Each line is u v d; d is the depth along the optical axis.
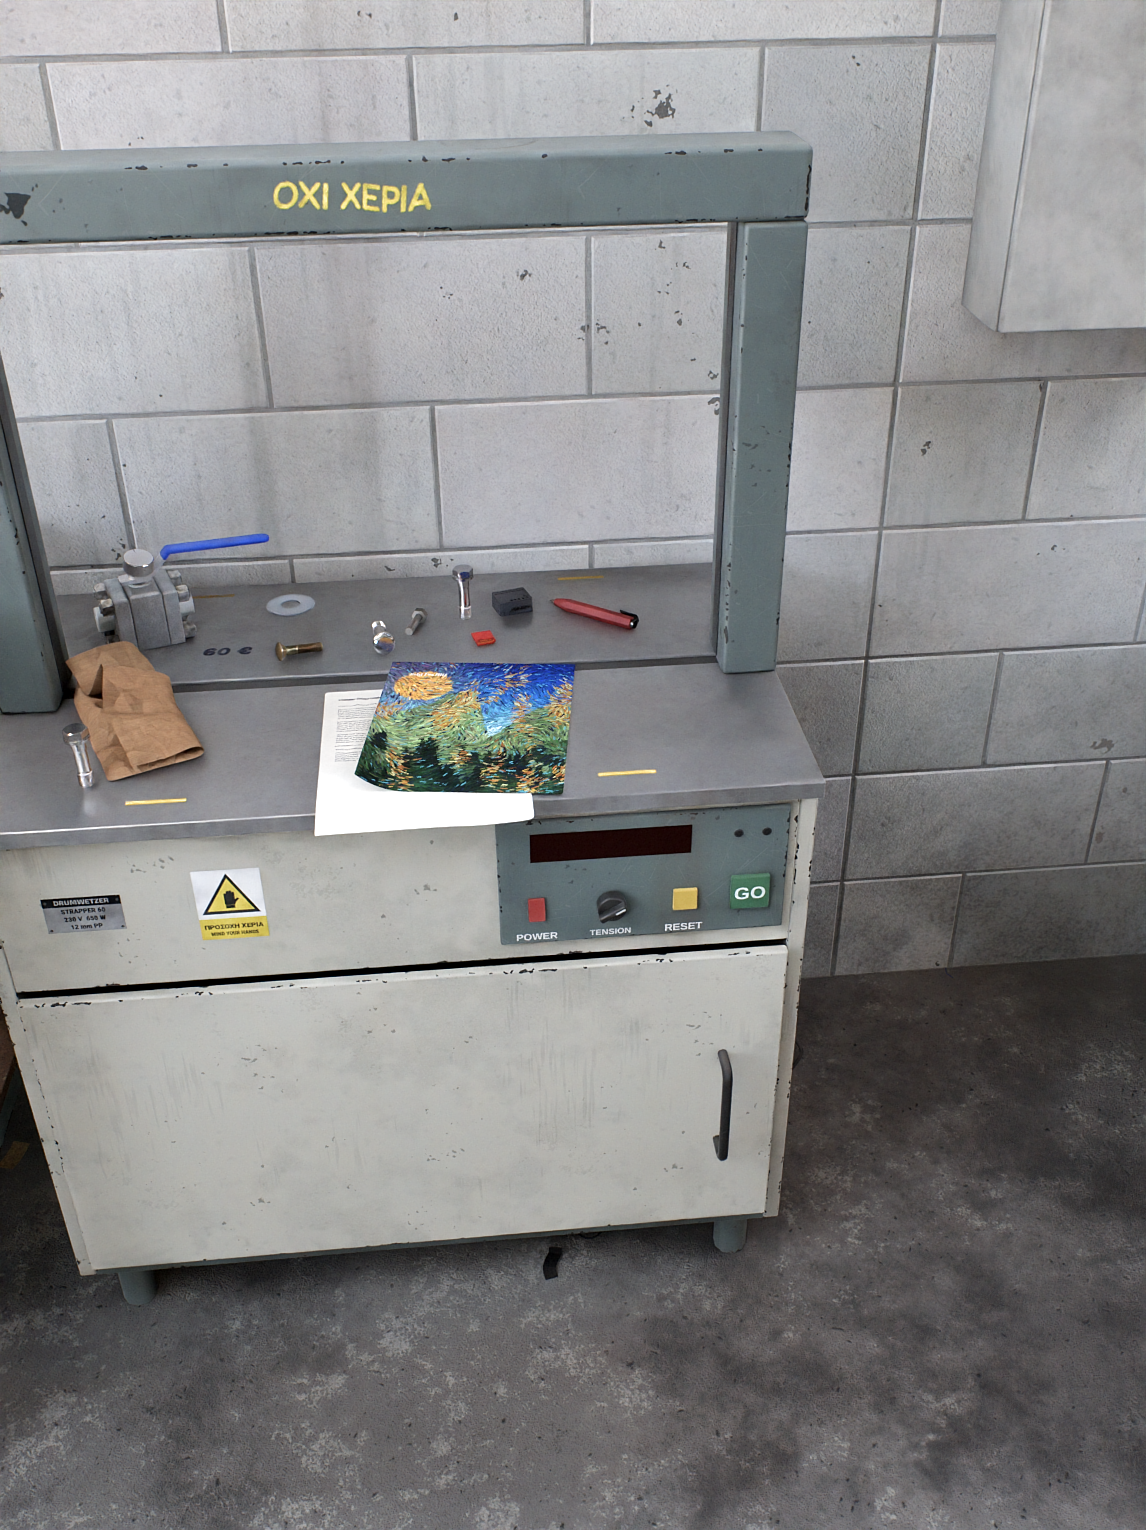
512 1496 1.649
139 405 1.785
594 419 1.850
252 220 1.356
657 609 1.817
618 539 1.945
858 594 2.023
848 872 2.285
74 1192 1.689
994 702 2.144
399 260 1.723
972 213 1.758
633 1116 1.712
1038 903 2.359
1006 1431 1.710
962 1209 1.990
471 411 1.829
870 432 1.896
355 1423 1.727
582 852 1.508
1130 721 2.183
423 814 1.435
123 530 1.868
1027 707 2.152
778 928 1.600
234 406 1.797
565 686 1.649
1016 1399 1.745
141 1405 1.750
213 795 1.467
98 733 1.557
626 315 1.784
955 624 2.063
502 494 1.892
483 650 1.728
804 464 1.911
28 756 1.534
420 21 1.590
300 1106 1.651
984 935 2.384
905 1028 2.297
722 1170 1.777
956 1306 1.858
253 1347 1.817
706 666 1.688
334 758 1.522
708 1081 1.693
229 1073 1.614
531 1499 1.645
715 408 1.858
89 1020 1.554
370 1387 1.768
